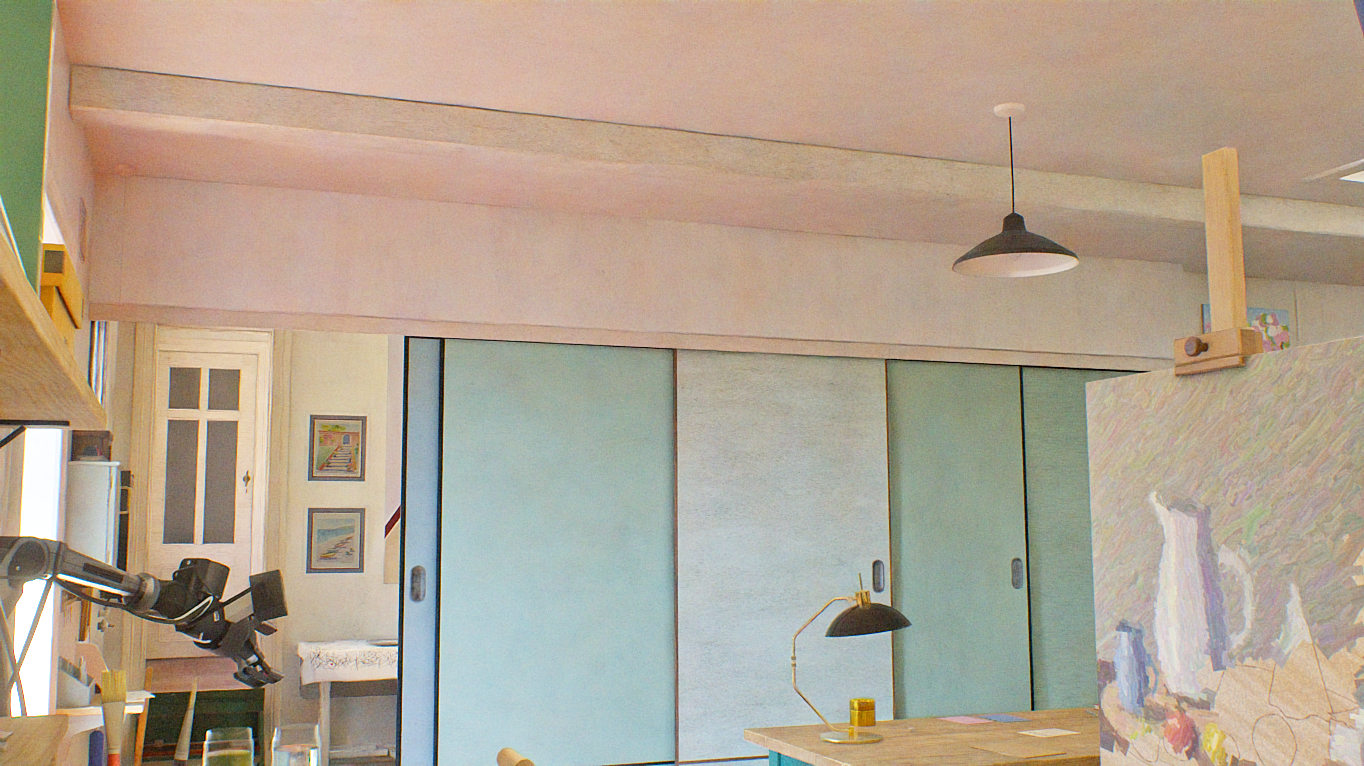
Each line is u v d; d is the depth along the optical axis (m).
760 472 5.641
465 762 5.093
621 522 5.428
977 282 6.068
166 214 4.839
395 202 5.147
